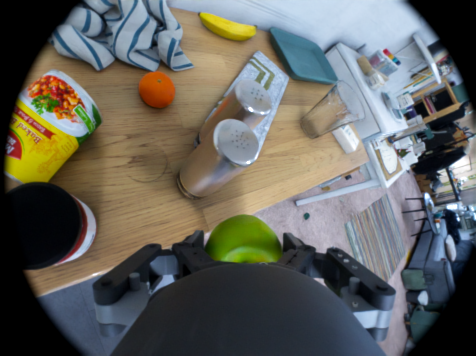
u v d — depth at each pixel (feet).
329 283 0.368
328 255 0.386
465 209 10.131
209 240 0.517
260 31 1.583
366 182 3.525
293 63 1.661
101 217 0.629
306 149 1.363
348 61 1.994
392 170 3.458
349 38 2.081
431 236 8.971
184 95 0.966
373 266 6.425
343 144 1.630
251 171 1.043
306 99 1.590
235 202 0.935
